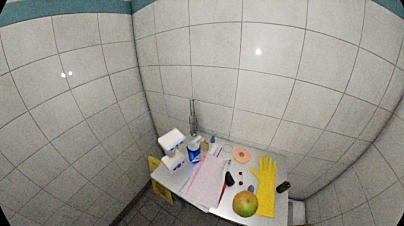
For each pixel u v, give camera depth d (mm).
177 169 482
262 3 270
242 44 385
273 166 474
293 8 229
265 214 286
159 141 364
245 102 502
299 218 485
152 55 619
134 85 741
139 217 751
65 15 200
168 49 548
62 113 322
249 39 363
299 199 630
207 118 660
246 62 414
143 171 973
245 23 338
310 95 339
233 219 294
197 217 822
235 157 538
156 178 444
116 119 655
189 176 465
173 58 563
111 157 641
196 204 343
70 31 258
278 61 352
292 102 392
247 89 468
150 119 971
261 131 531
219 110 593
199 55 491
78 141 415
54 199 216
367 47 126
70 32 260
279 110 438
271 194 352
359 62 169
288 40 296
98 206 494
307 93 343
